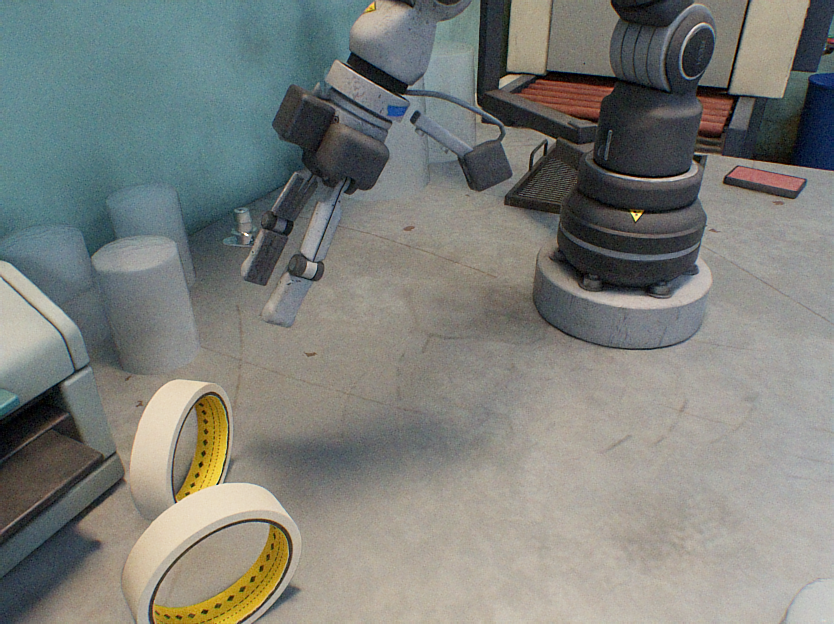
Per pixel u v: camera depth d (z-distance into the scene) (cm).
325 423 52.7
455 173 101.6
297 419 53.1
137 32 70.7
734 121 123.7
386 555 41.9
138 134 74.1
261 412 53.9
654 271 58.6
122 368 59.2
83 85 66.6
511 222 85.8
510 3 165.4
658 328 59.7
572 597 39.2
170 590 39.8
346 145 33.5
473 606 38.8
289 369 58.9
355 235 82.7
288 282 36.1
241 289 71.3
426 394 55.7
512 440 50.8
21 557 40.6
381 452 49.8
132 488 39.3
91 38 66.1
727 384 56.5
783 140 345.1
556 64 154.1
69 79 65.1
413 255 77.9
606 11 143.8
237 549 42.3
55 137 65.2
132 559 32.9
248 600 38.0
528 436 51.2
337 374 58.2
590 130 72.7
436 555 41.8
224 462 46.8
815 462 48.5
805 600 38.8
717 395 55.2
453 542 42.7
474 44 151.5
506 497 45.9
